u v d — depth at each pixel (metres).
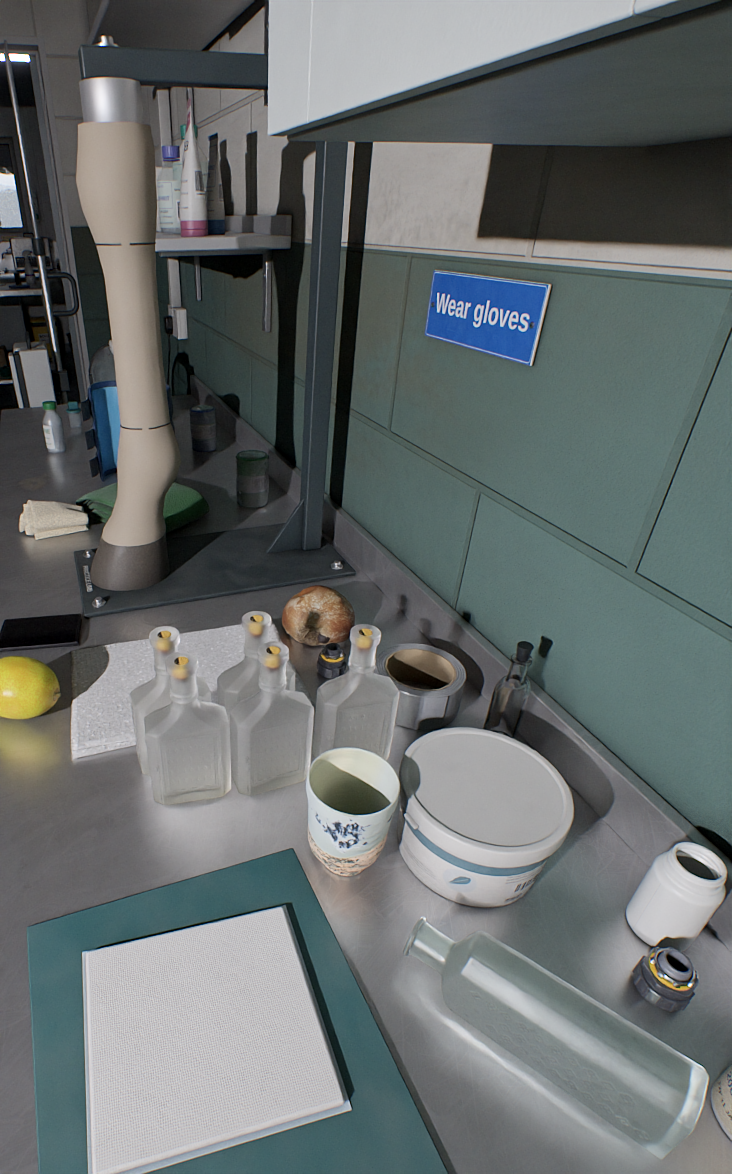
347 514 1.070
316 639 0.840
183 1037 0.436
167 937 0.496
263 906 0.525
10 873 0.559
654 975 0.453
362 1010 0.456
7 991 0.474
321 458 0.984
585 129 0.365
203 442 1.534
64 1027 0.448
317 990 0.468
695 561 0.483
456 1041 0.442
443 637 0.820
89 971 0.475
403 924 0.515
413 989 0.472
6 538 1.144
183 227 1.090
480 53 0.211
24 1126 0.403
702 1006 0.459
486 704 0.744
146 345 0.814
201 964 0.478
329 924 0.512
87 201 0.715
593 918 0.518
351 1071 0.424
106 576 0.960
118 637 0.871
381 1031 0.448
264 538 1.114
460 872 0.505
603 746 0.600
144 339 0.809
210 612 0.923
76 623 0.884
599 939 0.503
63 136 3.098
